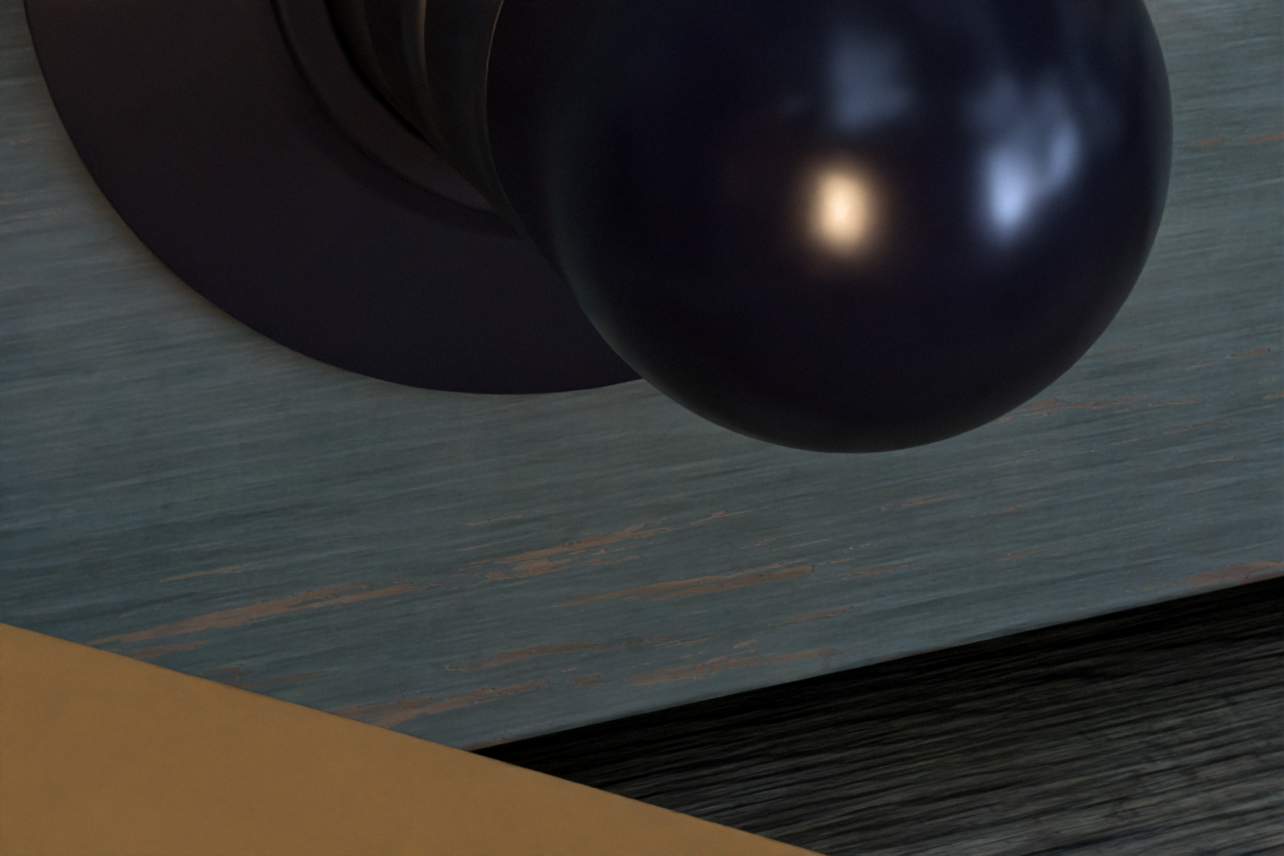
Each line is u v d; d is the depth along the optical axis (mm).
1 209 420
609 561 483
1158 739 619
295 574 464
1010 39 330
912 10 328
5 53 410
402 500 464
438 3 374
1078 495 508
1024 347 342
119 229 427
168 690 85
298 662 472
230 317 440
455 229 436
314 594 467
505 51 360
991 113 329
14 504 443
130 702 82
